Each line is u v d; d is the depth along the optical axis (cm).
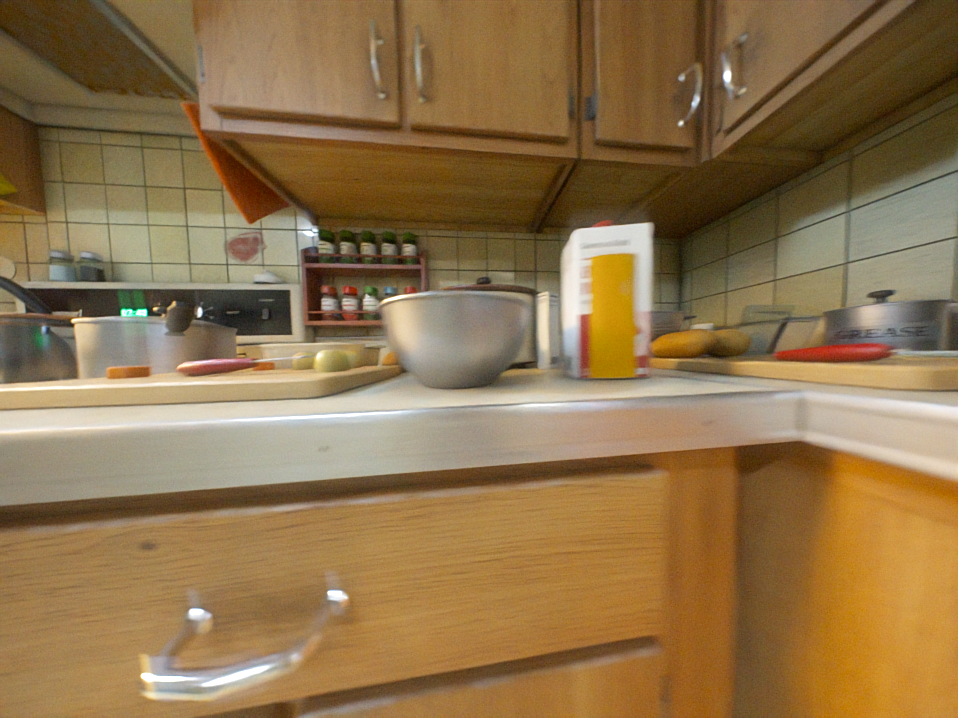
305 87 40.3
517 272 77.4
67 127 62.6
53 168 61.7
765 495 22.2
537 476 18.1
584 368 27.0
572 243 27.7
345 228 70.6
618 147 49.0
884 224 43.5
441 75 42.8
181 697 11.4
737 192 60.0
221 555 14.8
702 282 76.8
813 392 16.8
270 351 42.4
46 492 12.0
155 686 11.6
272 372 29.2
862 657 16.9
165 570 14.5
